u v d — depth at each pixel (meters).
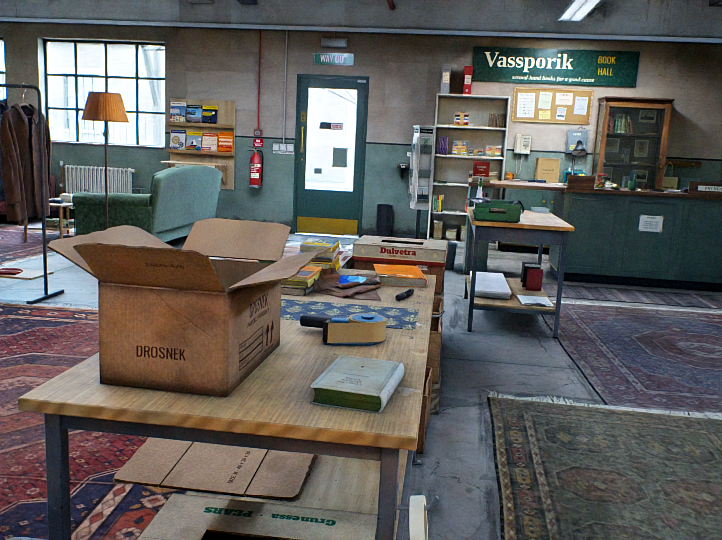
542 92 8.542
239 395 1.258
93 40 9.306
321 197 9.146
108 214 6.706
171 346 1.245
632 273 6.627
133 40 9.110
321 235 9.222
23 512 2.177
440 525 2.230
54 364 3.577
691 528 2.281
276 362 1.458
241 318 1.294
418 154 6.641
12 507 2.202
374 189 9.026
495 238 4.533
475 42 8.554
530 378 3.746
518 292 5.063
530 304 4.651
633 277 6.661
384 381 1.272
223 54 8.976
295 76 8.907
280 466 2.075
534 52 8.469
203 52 9.005
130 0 9.011
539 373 3.840
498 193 8.818
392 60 8.718
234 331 1.263
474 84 8.641
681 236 6.511
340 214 9.152
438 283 3.876
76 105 9.492
